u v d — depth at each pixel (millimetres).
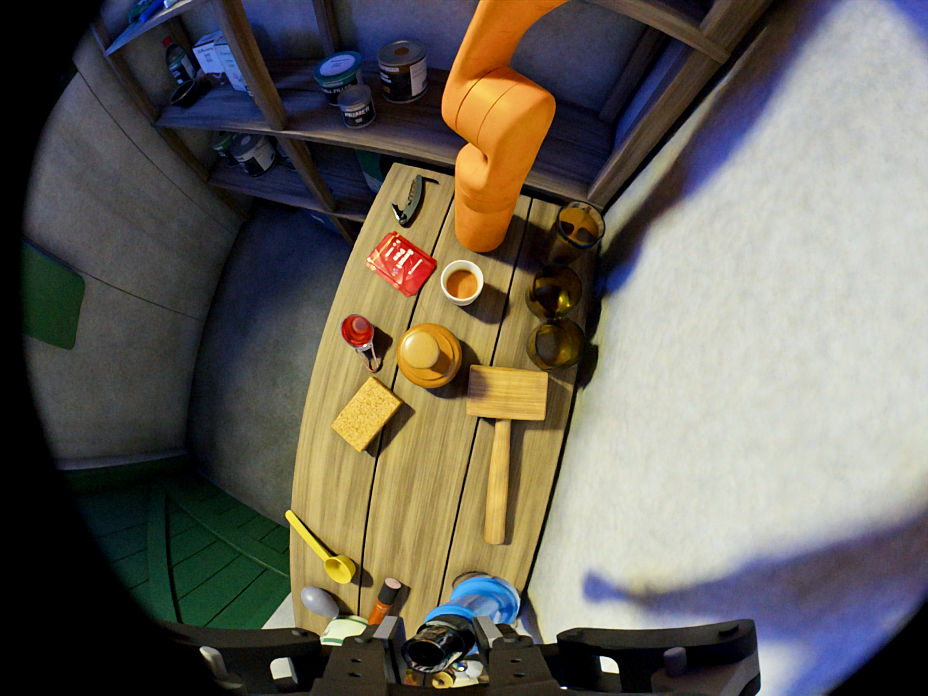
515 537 417
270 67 573
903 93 68
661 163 432
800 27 149
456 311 515
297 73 582
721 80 291
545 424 489
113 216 368
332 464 392
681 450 234
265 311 1129
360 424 402
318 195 812
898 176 86
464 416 468
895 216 91
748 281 219
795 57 166
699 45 256
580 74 634
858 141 115
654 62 530
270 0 396
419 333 358
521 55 612
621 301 463
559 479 470
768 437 153
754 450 160
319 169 952
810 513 94
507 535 416
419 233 539
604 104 672
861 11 75
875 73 86
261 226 1226
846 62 110
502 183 346
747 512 139
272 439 973
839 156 134
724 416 202
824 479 98
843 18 96
